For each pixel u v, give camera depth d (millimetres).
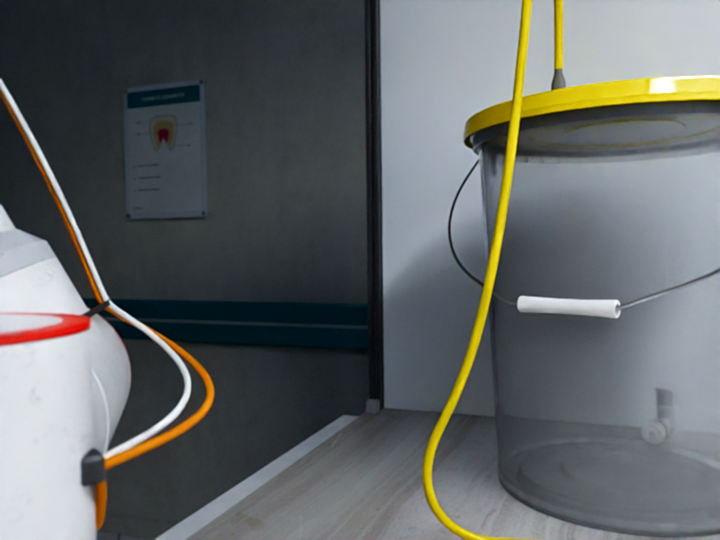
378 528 579
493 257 522
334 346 1984
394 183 1002
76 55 2332
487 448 808
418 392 1001
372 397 1007
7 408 229
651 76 870
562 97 538
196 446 2216
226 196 2136
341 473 723
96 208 2327
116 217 2298
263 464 2127
